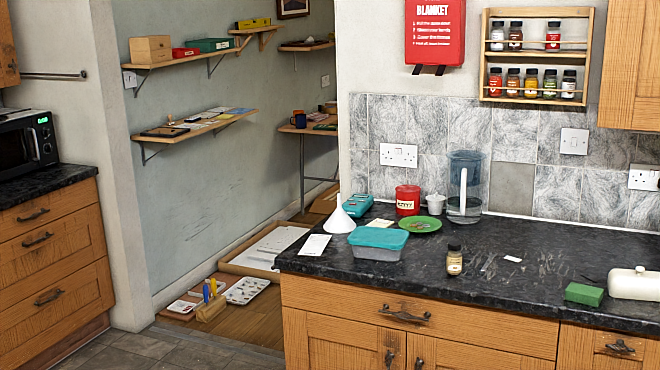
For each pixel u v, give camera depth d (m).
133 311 3.221
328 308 1.933
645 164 1.956
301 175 4.702
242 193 4.151
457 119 2.181
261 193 4.378
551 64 2.001
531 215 2.178
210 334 3.227
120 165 3.020
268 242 4.205
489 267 1.820
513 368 1.724
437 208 2.223
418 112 2.234
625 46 1.621
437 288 1.723
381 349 1.895
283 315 2.019
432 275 1.784
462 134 2.189
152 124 3.273
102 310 3.165
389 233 1.929
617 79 1.653
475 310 1.720
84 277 3.031
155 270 3.418
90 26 2.771
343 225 2.111
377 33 2.218
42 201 2.755
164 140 3.036
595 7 1.897
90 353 3.085
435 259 1.885
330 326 1.951
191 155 3.606
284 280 1.974
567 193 2.095
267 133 4.367
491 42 2.009
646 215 2.007
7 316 2.646
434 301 1.766
